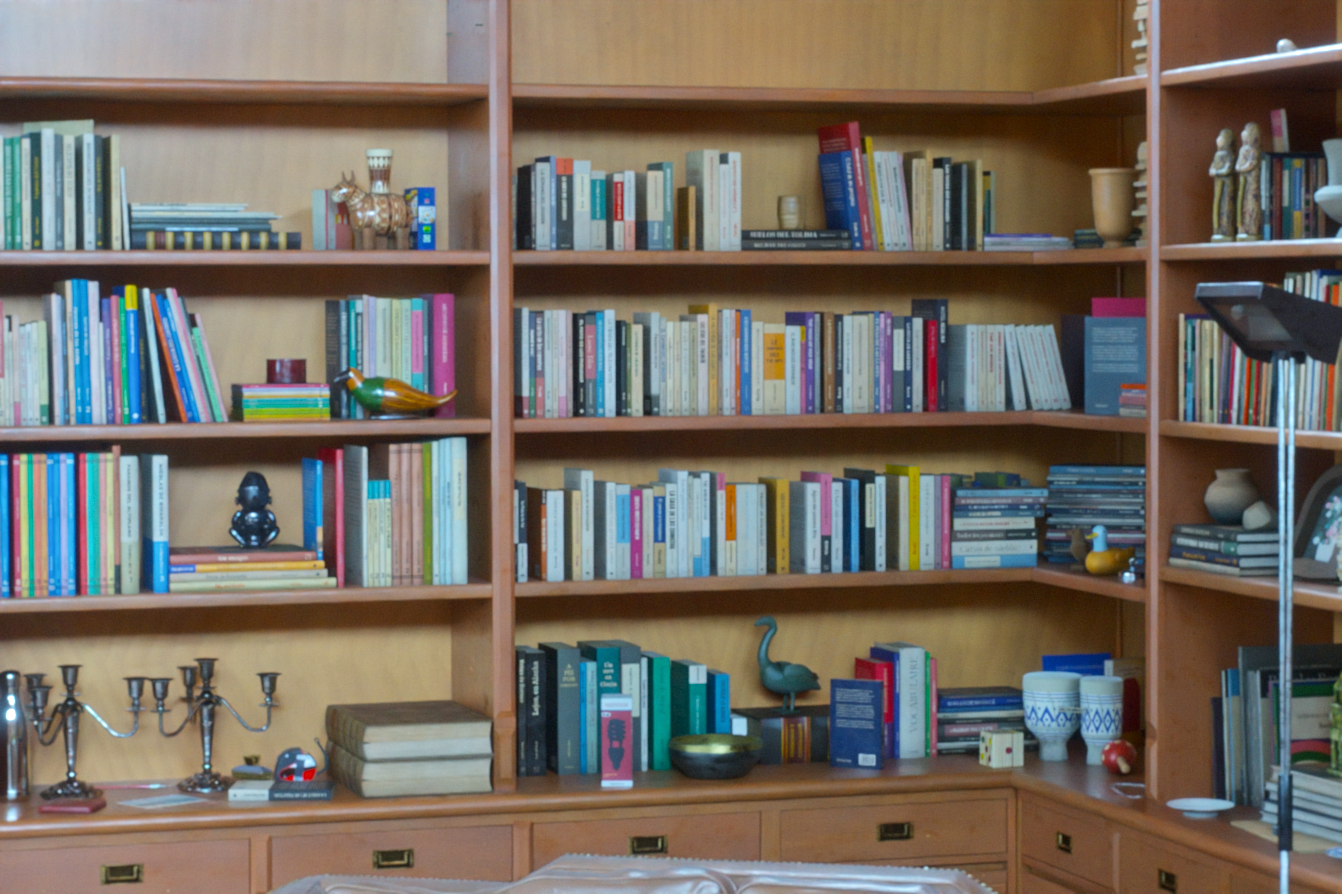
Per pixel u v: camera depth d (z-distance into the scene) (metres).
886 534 6.965
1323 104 6.443
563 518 6.741
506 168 6.563
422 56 6.903
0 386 6.315
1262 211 6.198
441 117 6.920
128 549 6.401
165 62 6.744
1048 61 7.325
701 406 6.747
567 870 5.628
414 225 6.798
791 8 7.141
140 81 6.370
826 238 6.812
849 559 6.872
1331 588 5.845
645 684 6.880
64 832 6.283
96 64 6.703
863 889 5.381
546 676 6.904
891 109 7.053
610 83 7.027
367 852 6.483
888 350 6.862
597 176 6.662
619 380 6.705
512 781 6.622
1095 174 6.712
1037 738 7.019
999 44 7.289
